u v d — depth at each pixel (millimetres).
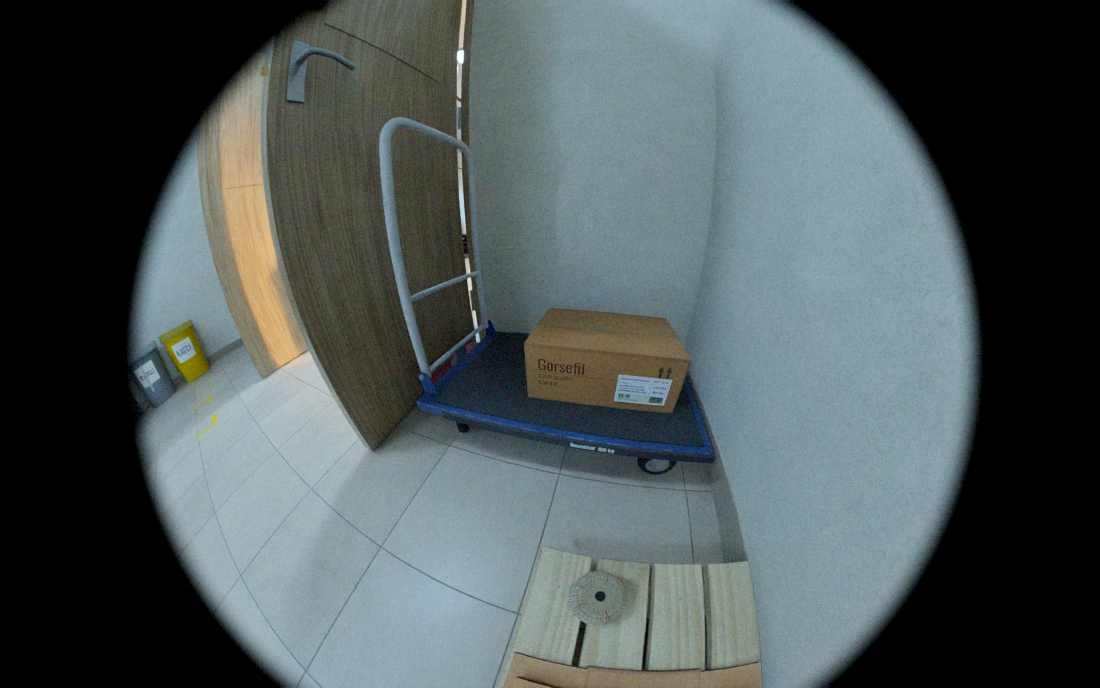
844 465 146
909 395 77
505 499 482
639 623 199
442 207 700
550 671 145
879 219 95
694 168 559
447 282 595
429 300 745
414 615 236
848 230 147
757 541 255
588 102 521
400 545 351
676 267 749
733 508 355
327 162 278
